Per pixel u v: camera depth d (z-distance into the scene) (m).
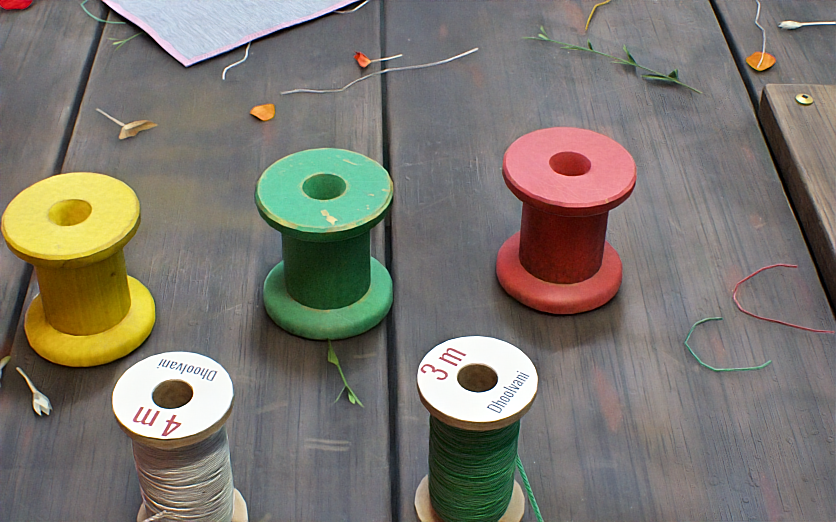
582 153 0.468
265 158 0.550
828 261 0.487
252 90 0.589
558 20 0.640
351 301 0.469
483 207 0.527
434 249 0.507
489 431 0.372
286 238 0.456
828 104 0.555
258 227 0.516
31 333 0.459
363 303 0.471
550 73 0.603
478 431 0.372
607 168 0.462
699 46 0.624
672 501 0.415
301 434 0.435
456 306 0.483
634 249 0.509
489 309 0.482
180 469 0.369
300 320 0.466
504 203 0.529
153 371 0.375
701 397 0.450
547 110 0.580
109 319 0.456
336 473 0.423
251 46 0.618
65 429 0.435
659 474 0.424
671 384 0.454
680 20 0.643
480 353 0.382
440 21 0.637
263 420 0.439
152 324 0.469
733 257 0.506
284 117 0.573
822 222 0.495
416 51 0.616
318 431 0.436
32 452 0.427
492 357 0.381
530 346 0.468
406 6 0.648
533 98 0.587
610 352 0.466
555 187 0.453
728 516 0.411
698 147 0.561
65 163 0.548
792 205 0.532
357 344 0.467
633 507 0.413
